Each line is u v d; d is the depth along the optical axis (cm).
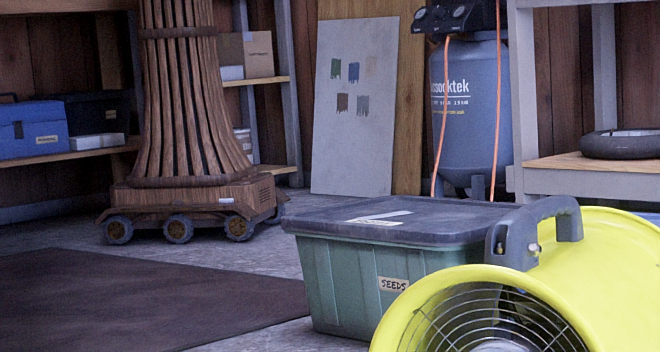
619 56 456.4
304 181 580.0
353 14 534.2
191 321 317.7
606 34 450.2
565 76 473.6
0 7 430.2
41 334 312.0
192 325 313.3
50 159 458.7
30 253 432.0
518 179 424.0
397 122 522.3
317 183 550.9
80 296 355.6
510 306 163.0
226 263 397.6
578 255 173.4
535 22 477.7
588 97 468.7
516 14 411.4
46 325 321.6
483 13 448.9
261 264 392.8
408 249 271.4
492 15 451.6
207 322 315.7
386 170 523.6
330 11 543.1
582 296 160.7
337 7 540.1
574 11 465.3
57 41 516.4
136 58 537.8
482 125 455.5
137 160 443.0
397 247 273.8
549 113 481.8
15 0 434.0
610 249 179.9
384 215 294.5
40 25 510.0
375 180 528.0
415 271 271.9
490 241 160.6
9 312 339.4
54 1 445.1
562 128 479.2
